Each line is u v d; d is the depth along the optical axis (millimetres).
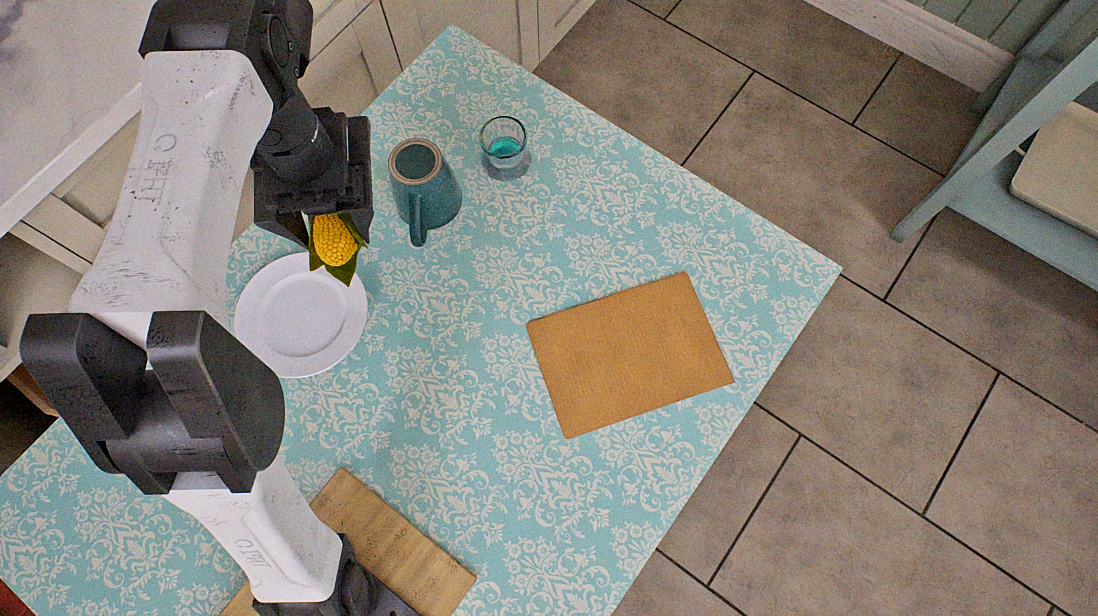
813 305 819
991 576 1450
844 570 1458
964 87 1862
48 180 776
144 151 388
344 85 1176
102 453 381
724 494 1514
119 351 368
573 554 729
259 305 819
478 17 1406
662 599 1444
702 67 1896
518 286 833
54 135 779
